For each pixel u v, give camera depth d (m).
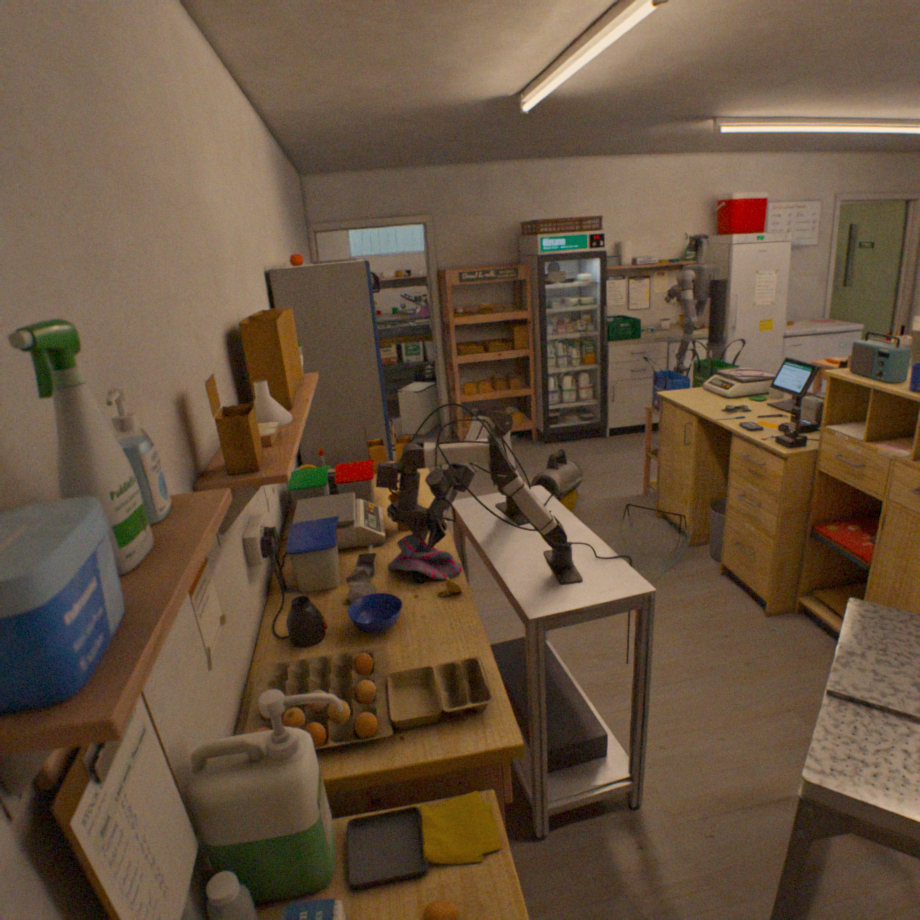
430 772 1.152
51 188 0.753
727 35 2.151
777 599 2.905
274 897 0.940
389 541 2.030
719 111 3.617
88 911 0.616
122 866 0.627
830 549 2.831
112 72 1.001
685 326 4.793
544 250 5.001
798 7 1.864
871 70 2.679
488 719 1.235
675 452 3.665
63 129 0.799
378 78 2.460
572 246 5.027
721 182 5.674
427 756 1.155
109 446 0.603
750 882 1.725
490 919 0.900
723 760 2.159
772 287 5.442
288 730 0.921
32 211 0.700
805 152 5.698
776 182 5.757
